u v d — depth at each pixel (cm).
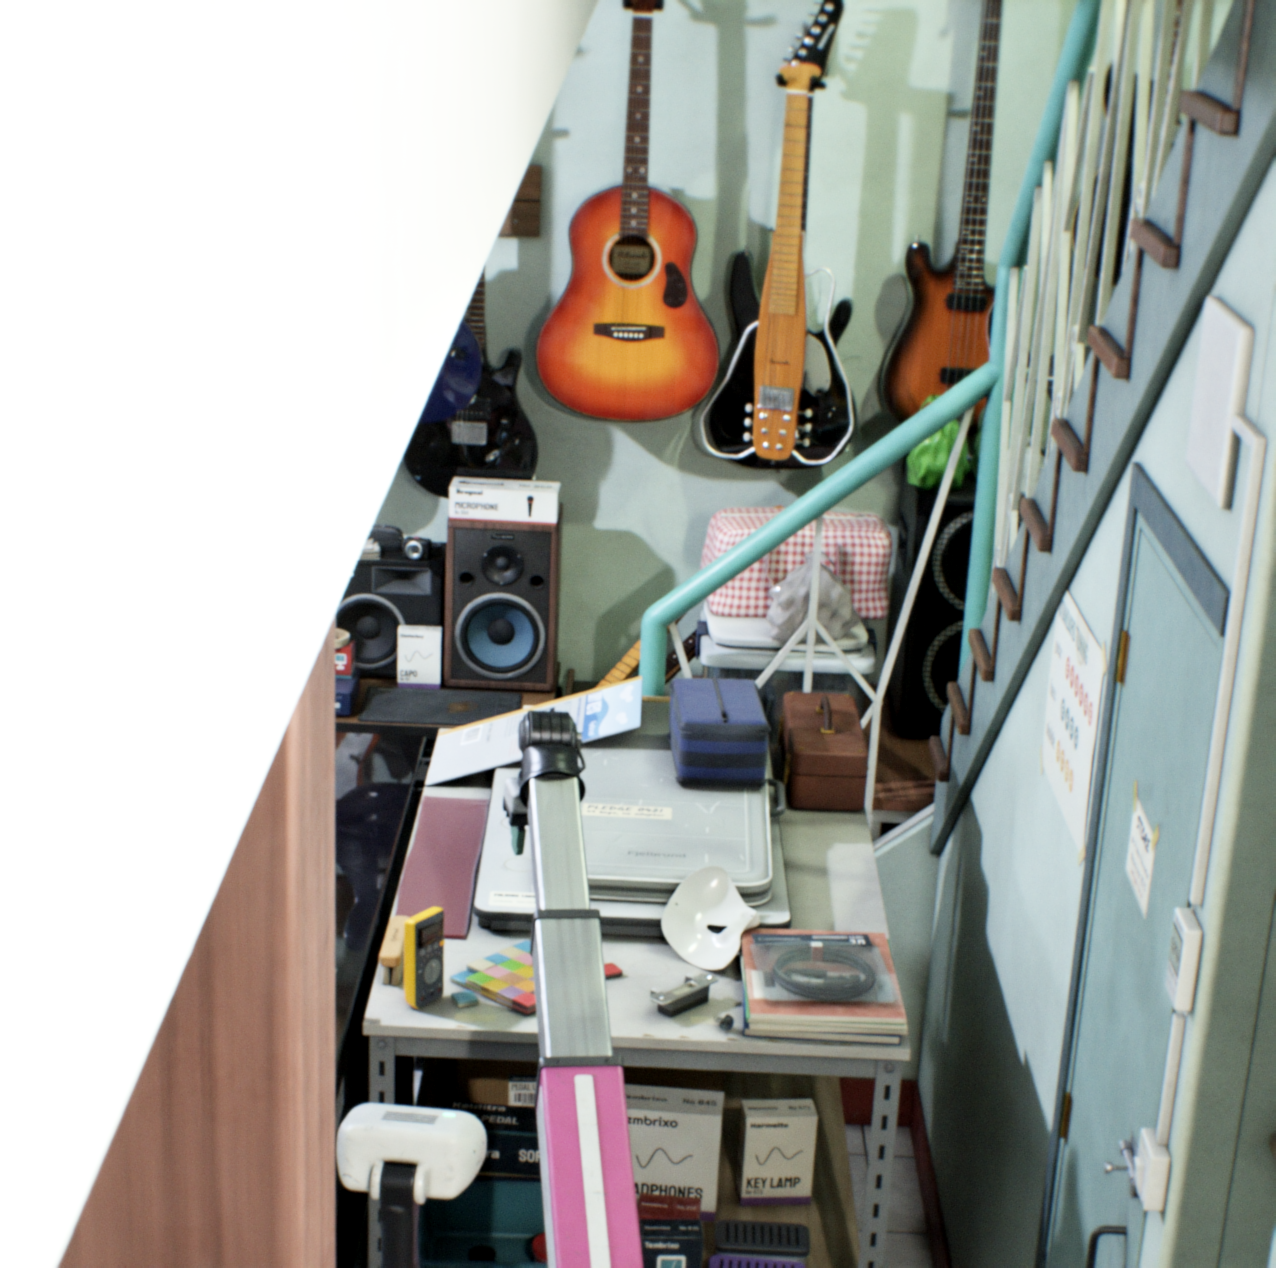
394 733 543.0
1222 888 272.6
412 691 561.5
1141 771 313.2
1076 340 394.4
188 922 40.9
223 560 42.6
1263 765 267.2
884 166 545.5
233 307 42.4
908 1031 530.4
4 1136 29.2
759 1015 363.3
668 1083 429.3
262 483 46.6
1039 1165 375.6
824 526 525.2
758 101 541.0
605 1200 299.3
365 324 61.9
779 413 541.6
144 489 35.6
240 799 45.8
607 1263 293.5
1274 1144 281.8
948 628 544.8
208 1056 95.6
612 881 396.6
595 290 536.1
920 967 524.7
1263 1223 288.1
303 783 92.8
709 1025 368.0
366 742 475.6
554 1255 295.9
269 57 44.8
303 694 91.6
